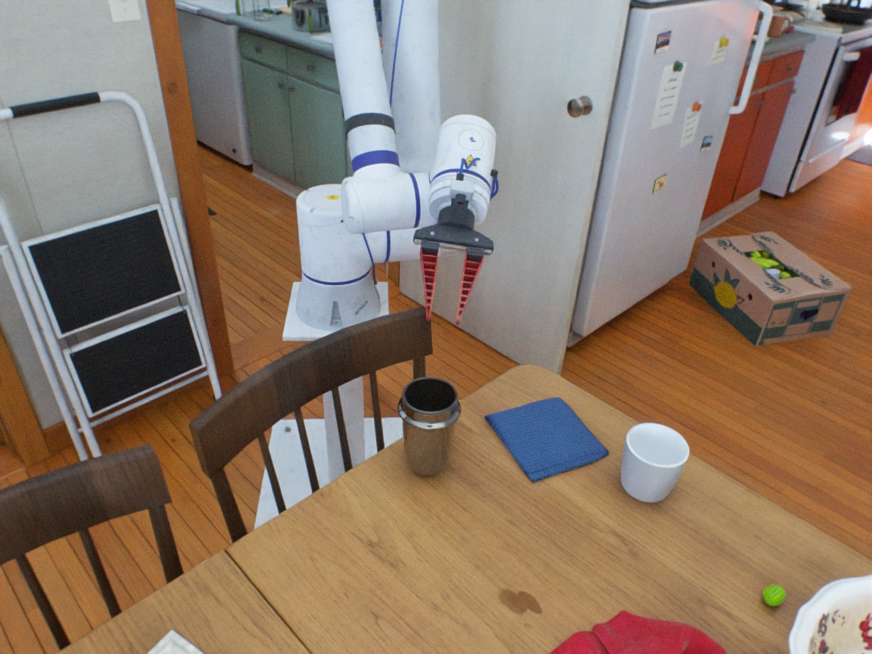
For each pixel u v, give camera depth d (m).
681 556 0.859
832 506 1.917
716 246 2.768
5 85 1.469
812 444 2.131
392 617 0.771
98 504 0.788
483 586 0.811
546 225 2.059
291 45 3.053
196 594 0.783
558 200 1.989
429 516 0.896
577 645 0.749
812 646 0.699
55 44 1.504
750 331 2.584
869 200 3.872
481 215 1.085
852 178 4.160
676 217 2.495
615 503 0.928
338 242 1.411
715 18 2.038
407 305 2.704
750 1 2.157
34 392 1.833
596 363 2.438
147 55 1.659
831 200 3.840
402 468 0.965
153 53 1.667
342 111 2.934
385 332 1.048
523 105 1.949
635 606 0.797
